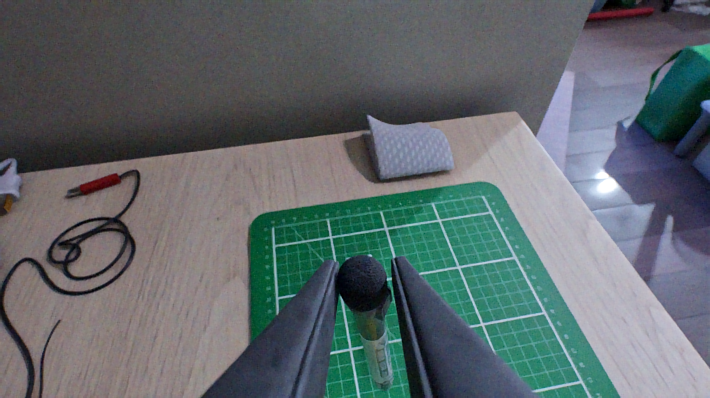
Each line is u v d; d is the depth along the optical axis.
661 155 1.499
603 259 0.340
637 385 0.274
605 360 0.285
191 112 0.436
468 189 0.391
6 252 0.351
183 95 0.420
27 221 0.373
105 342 0.296
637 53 1.992
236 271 0.336
